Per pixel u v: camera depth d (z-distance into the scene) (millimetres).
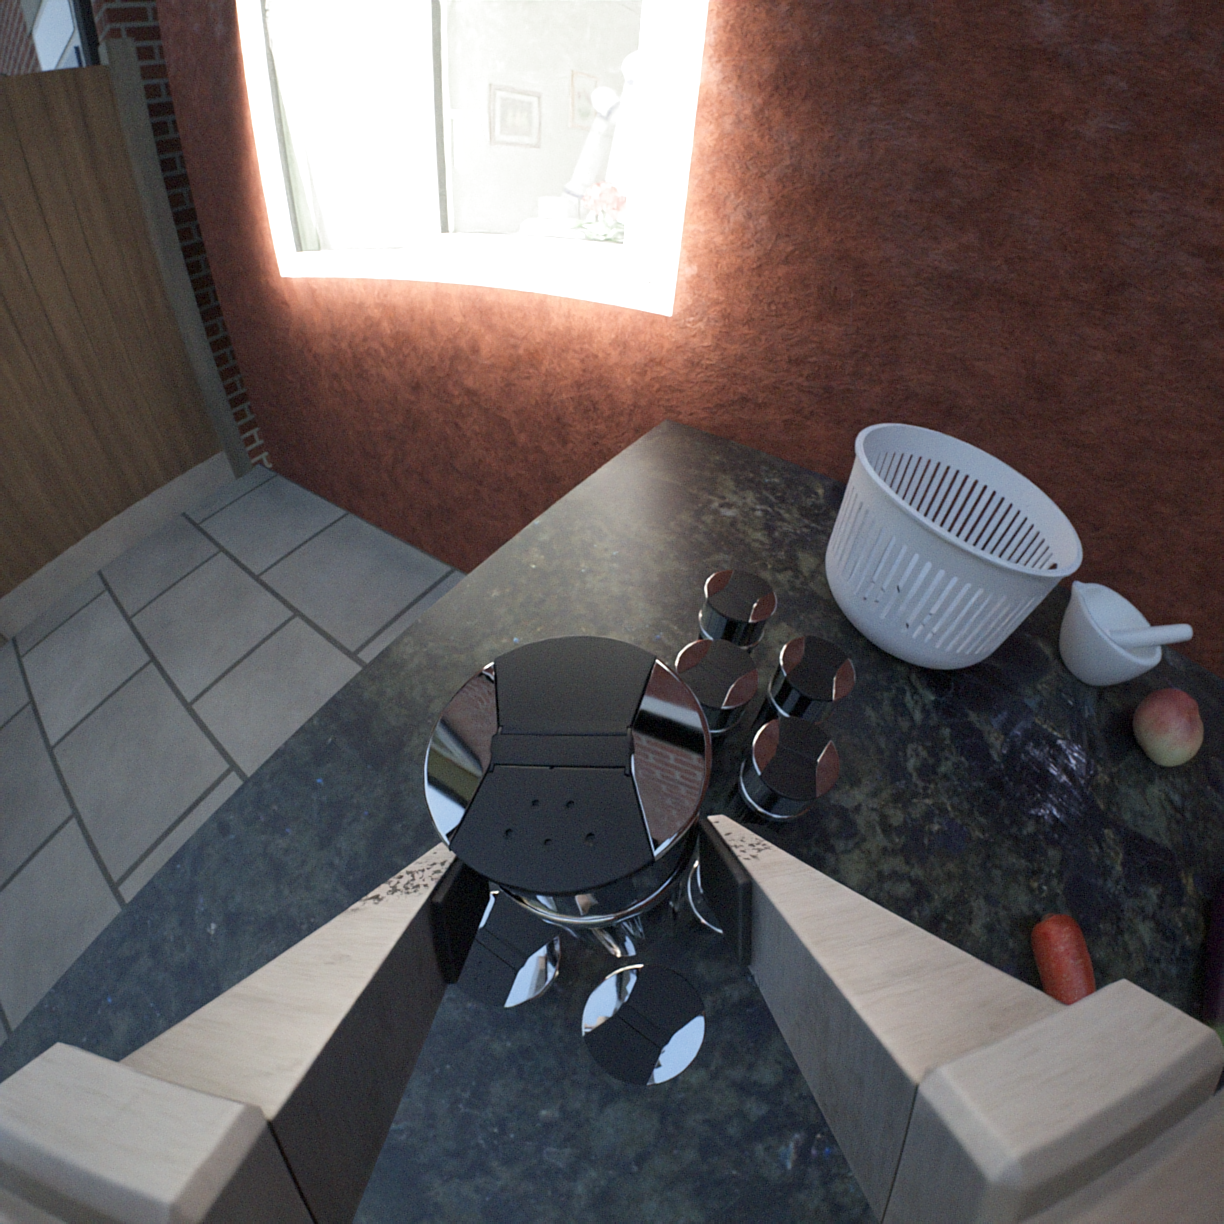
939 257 492
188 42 687
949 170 415
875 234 517
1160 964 239
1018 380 528
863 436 417
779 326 673
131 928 233
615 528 567
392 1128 191
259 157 888
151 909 246
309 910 273
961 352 552
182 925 245
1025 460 584
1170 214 295
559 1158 191
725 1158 192
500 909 196
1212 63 170
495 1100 211
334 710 381
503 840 73
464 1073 219
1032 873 308
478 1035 236
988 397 566
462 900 78
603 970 270
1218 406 372
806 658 306
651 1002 173
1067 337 456
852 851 329
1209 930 241
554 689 94
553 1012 250
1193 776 362
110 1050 176
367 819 323
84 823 866
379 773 349
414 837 319
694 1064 232
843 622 491
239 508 1789
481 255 835
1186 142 238
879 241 520
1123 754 385
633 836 72
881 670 450
